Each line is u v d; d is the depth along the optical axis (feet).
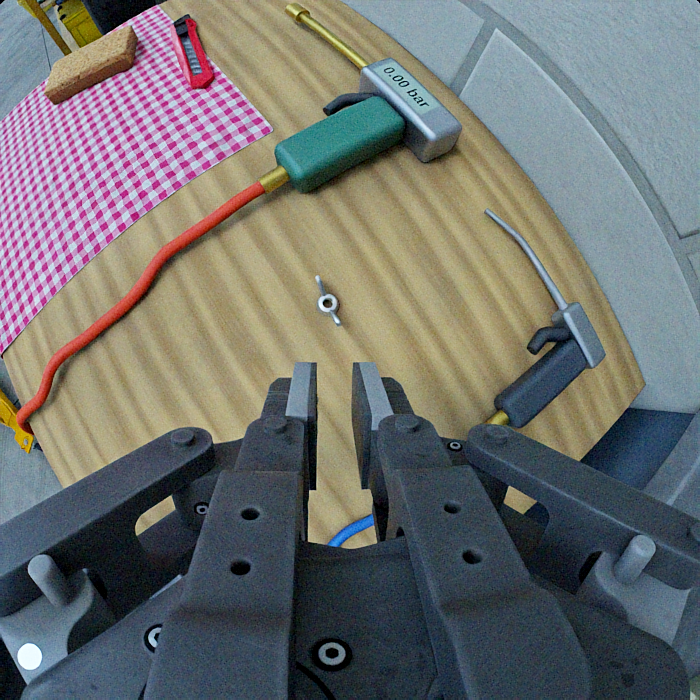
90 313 0.798
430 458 0.213
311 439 0.273
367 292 0.856
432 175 0.881
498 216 0.843
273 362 0.833
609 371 0.905
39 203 0.786
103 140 0.809
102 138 0.809
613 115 0.527
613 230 0.755
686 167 0.440
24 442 2.815
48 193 0.789
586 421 0.892
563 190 0.832
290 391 0.303
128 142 0.816
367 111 0.756
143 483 0.175
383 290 0.859
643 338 0.856
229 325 0.828
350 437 0.841
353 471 0.838
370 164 0.869
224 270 0.831
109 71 0.780
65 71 0.705
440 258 0.873
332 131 0.752
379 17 0.862
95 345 0.797
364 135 0.756
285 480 0.166
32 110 0.782
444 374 0.863
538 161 0.842
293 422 0.250
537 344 0.828
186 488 0.207
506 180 0.899
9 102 3.170
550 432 0.881
